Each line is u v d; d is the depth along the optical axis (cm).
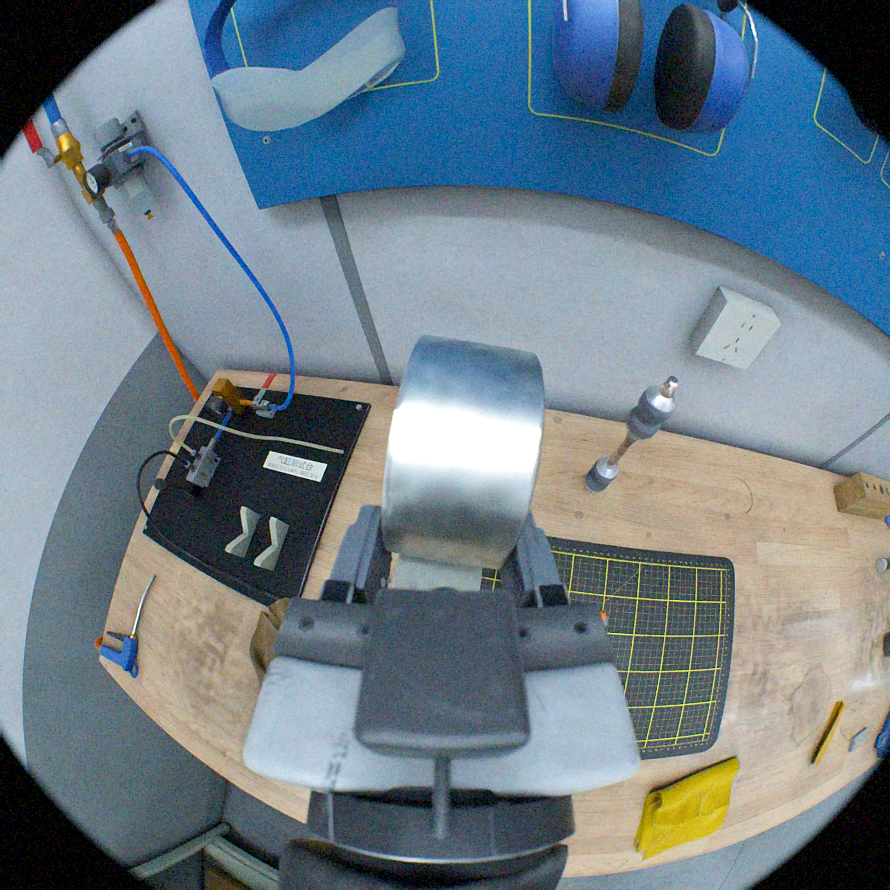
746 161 12.4
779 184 12.1
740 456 44.5
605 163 18.3
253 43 9.9
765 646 28.8
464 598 6.6
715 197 16.6
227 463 49.7
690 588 35.5
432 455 10.3
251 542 42.6
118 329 44.4
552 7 7.6
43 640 24.0
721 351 30.2
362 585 9.9
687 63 6.0
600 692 6.1
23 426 25.4
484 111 16.9
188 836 36.1
